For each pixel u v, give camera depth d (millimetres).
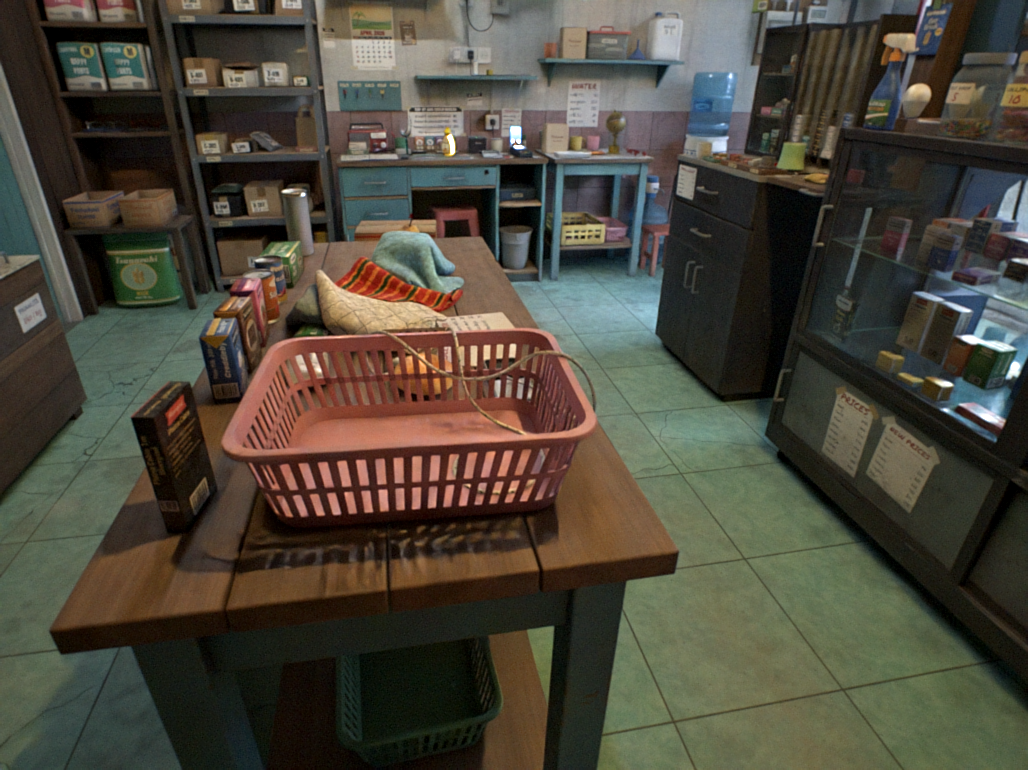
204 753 634
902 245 1559
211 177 3626
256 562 545
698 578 1552
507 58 3622
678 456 2056
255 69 3410
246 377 847
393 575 533
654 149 4037
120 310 3286
